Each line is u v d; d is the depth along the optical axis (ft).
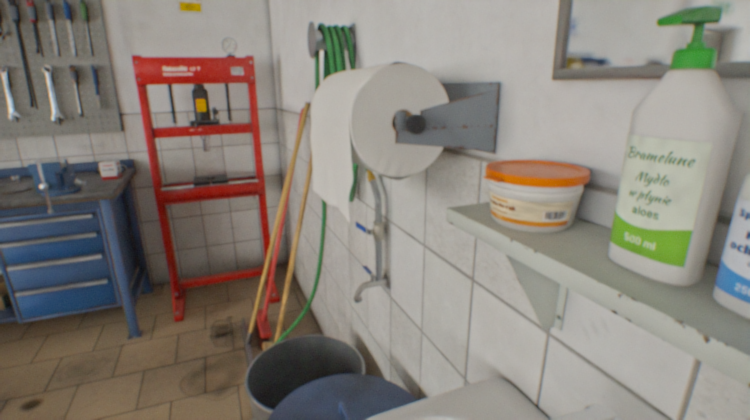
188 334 7.482
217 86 8.780
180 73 7.347
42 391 6.004
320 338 5.116
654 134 1.102
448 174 2.726
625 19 1.421
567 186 1.473
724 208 1.230
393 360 4.146
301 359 5.166
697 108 1.003
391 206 3.711
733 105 0.995
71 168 6.637
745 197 0.941
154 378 6.314
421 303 3.362
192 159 8.987
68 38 7.491
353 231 4.897
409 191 3.321
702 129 0.999
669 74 1.073
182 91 8.548
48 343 7.196
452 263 2.818
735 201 1.199
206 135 7.873
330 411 3.229
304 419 3.167
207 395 5.957
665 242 1.112
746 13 1.086
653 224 1.134
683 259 1.092
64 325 7.771
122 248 7.042
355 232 4.827
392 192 3.649
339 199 2.322
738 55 1.118
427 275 3.196
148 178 8.752
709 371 1.316
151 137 7.484
